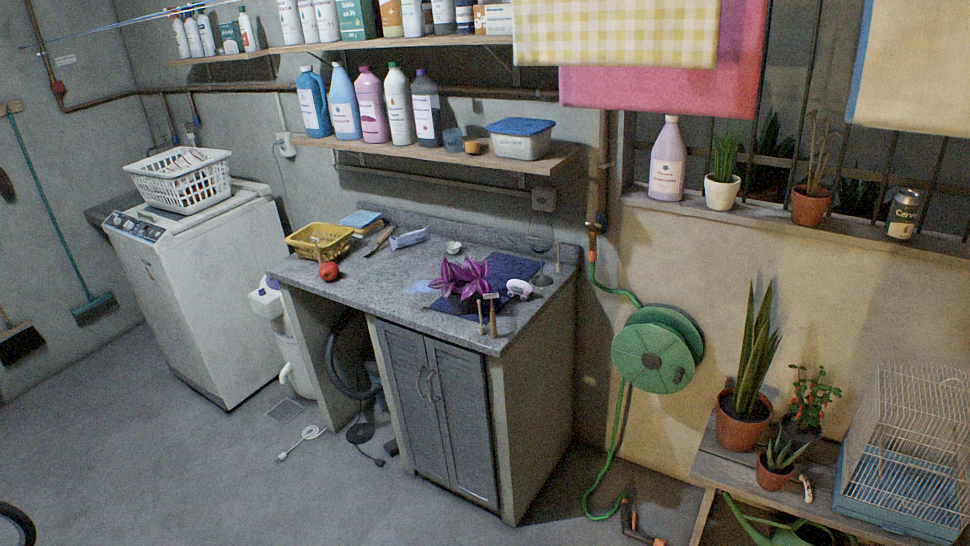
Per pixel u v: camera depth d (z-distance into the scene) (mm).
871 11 567
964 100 551
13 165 2375
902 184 1181
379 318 1625
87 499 1986
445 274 1486
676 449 1880
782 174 3736
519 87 1510
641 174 4370
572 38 798
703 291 1527
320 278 1770
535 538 1782
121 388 2640
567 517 1846
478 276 1461
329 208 2334
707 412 1725
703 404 1719
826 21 3106
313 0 1543
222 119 2487
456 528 1840
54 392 2628
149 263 2063
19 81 2299
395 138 1630
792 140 3585
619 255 1630
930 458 1345
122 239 2139
